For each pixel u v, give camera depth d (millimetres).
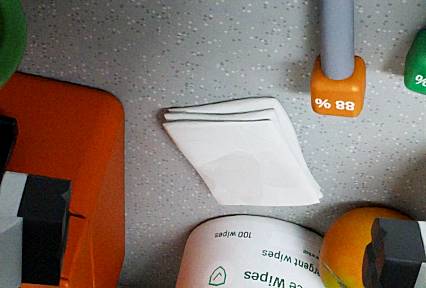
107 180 533
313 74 484
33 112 517
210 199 622
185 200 626
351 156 567
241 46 497
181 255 688
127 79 528
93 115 525
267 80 517
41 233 208
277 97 528
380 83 510
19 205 208
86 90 532
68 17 491
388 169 574
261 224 625
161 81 527
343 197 603
